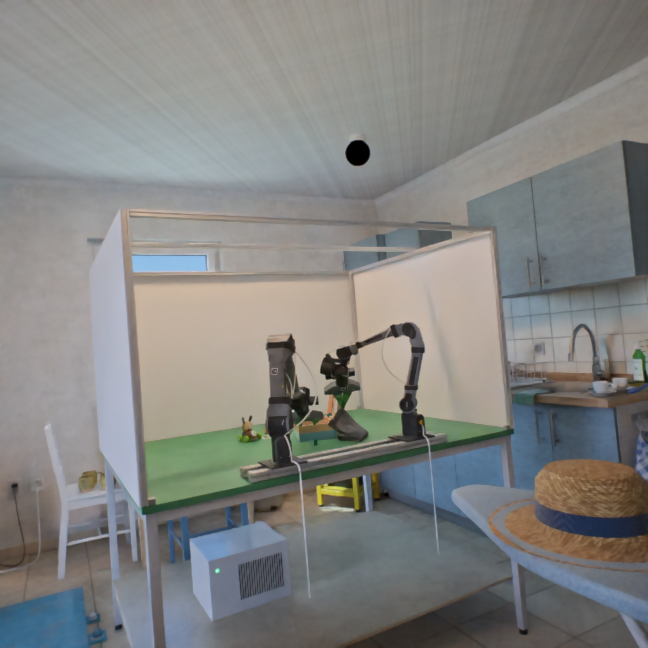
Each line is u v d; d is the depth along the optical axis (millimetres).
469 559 2342
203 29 2108
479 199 3325
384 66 2508
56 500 3582
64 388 3651
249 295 2893
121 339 1594
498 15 2175
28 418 3540
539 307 3347
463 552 2421
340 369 2059
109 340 1879
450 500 3338
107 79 2426
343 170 3984
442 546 2508
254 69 2440
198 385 2723
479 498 1154
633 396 2384
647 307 2738
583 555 830
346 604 2031
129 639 1948
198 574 2135
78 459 3660
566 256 2786
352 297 3187
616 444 2316
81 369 3709
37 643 2288
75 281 3731
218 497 1561
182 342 2700
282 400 1726
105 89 2514
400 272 2782
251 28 2127
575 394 2546
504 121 3292
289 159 3656
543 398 2603
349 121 3103
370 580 2216
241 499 1604
